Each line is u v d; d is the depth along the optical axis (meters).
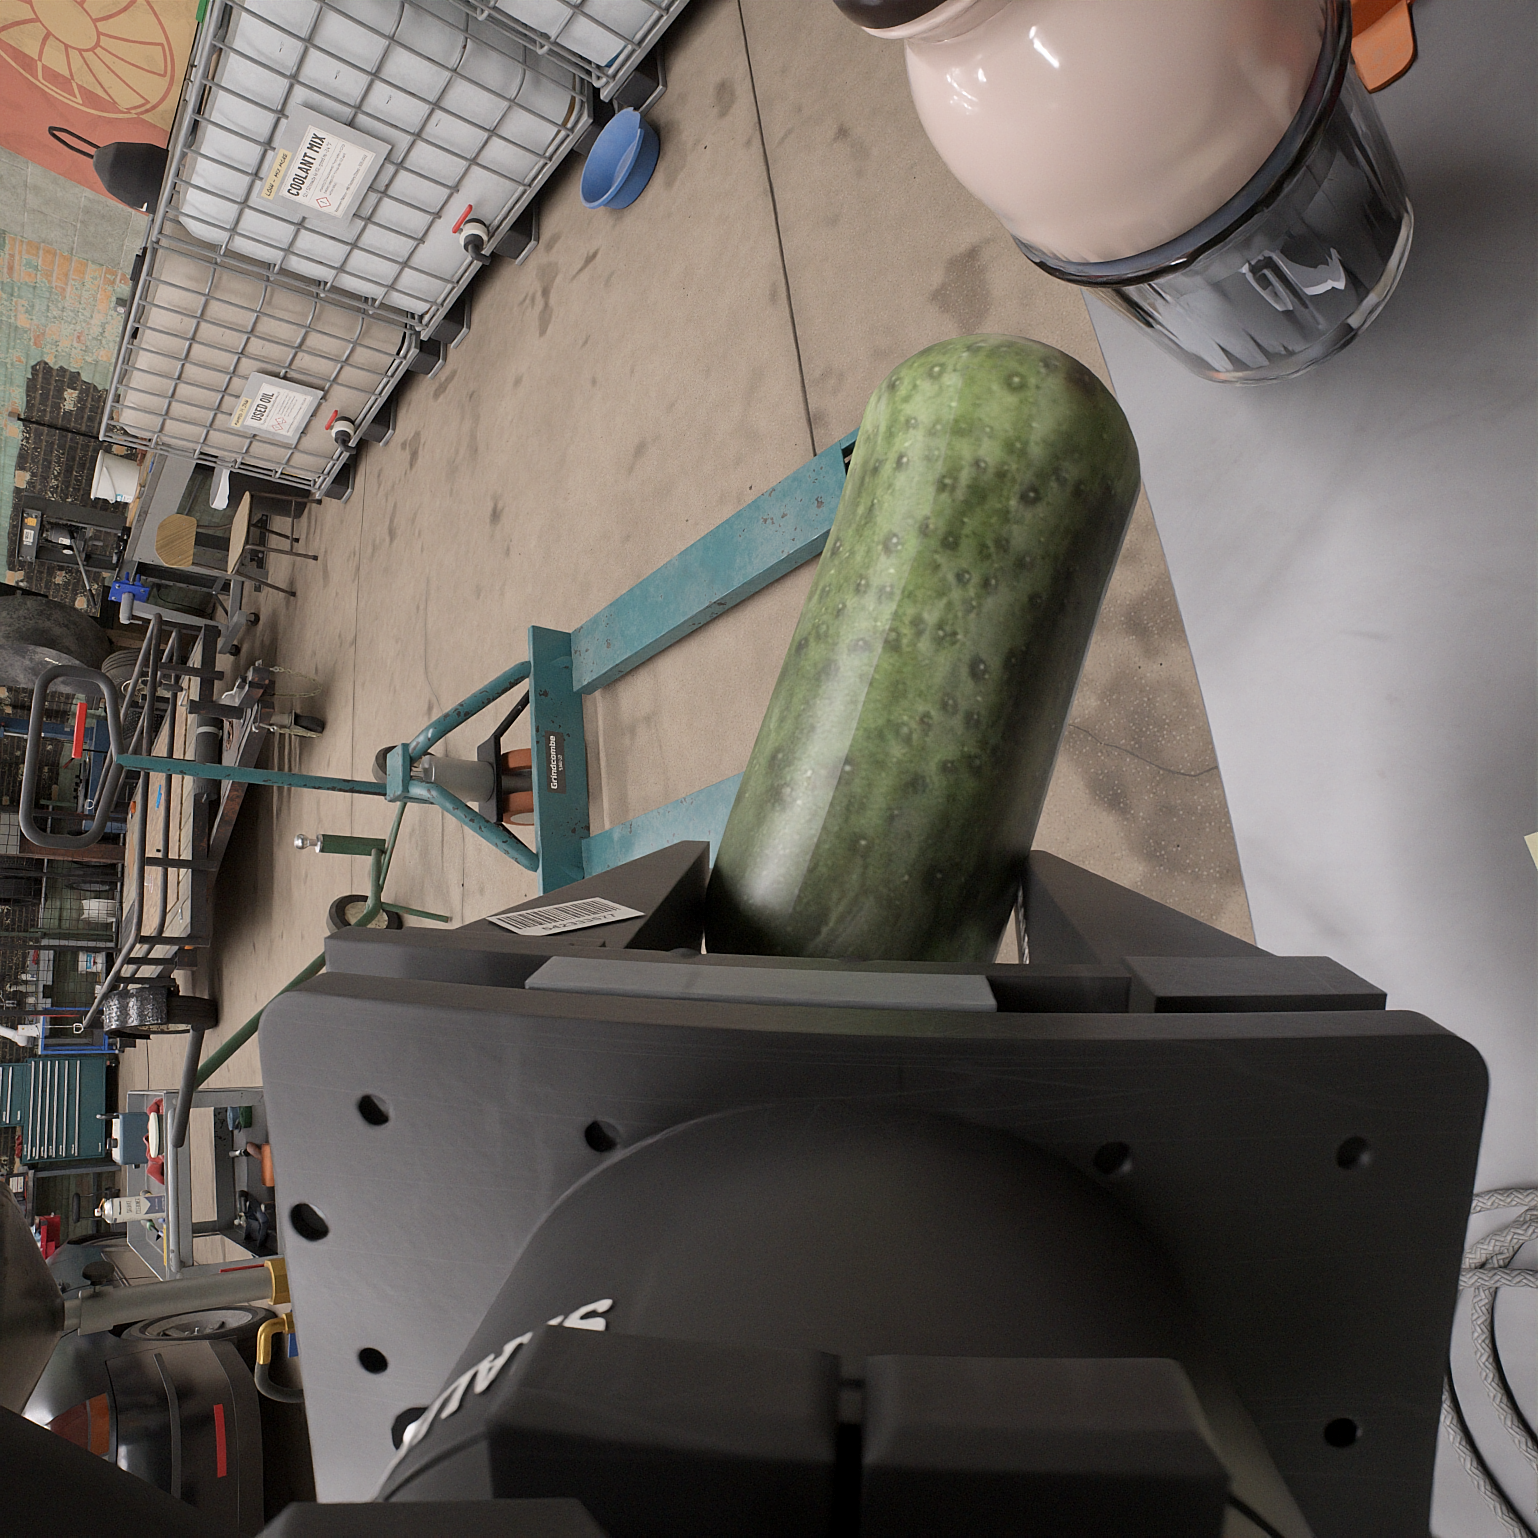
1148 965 0.100
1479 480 0.291
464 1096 0.075
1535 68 0.288
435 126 2.612
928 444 0.164
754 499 1.891
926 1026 0.073
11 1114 8.770
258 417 3.723
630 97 2.596
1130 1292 0.054
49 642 5.566
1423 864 0.295
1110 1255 0.058
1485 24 0.300
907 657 0.157
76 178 3.499
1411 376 0.310
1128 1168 0.070
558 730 2.278
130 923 5.960
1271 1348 0.070
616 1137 0.075
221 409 3.680
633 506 2.389
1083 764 1.374
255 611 5.773
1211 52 0.217
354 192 2.759
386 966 0.092
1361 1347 0.069
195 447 3.916
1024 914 0.165
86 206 3.732
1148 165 0.240
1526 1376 0.252
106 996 5.158
